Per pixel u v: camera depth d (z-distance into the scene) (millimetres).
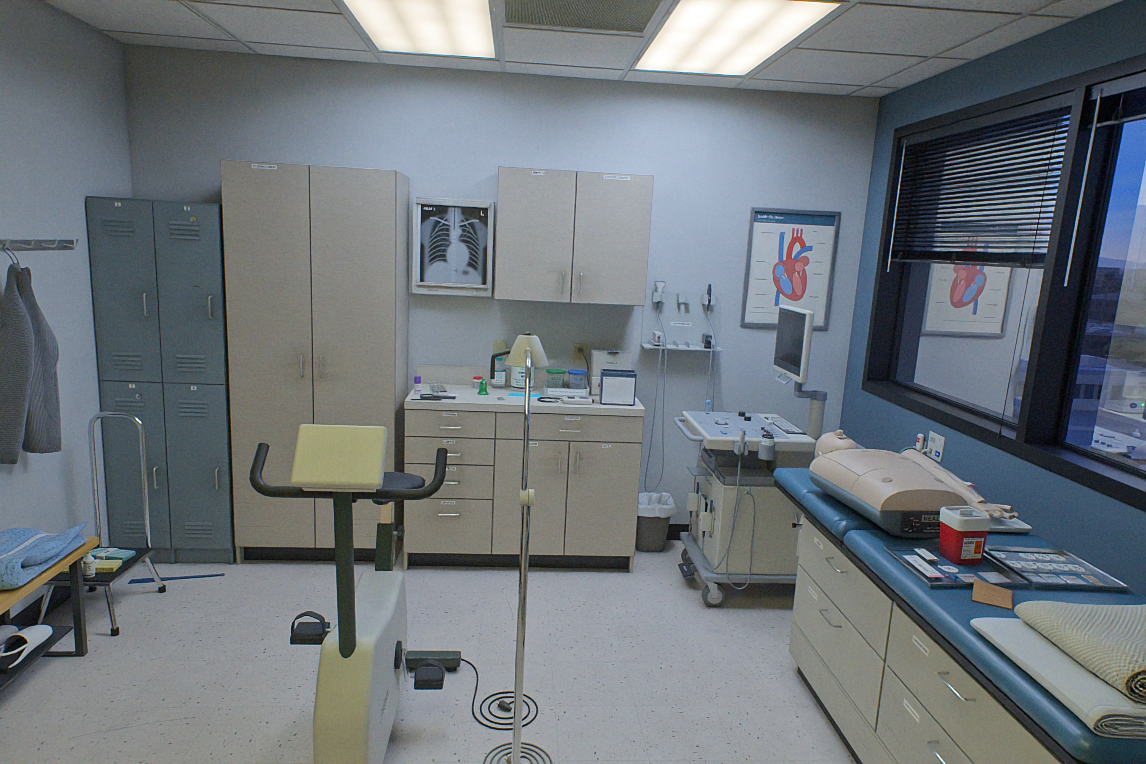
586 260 3850
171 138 3875
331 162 3954
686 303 4231
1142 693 1544
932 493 2461
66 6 3160
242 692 2829
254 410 3726
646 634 3391
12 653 2666
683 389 4332
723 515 3576
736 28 2955
